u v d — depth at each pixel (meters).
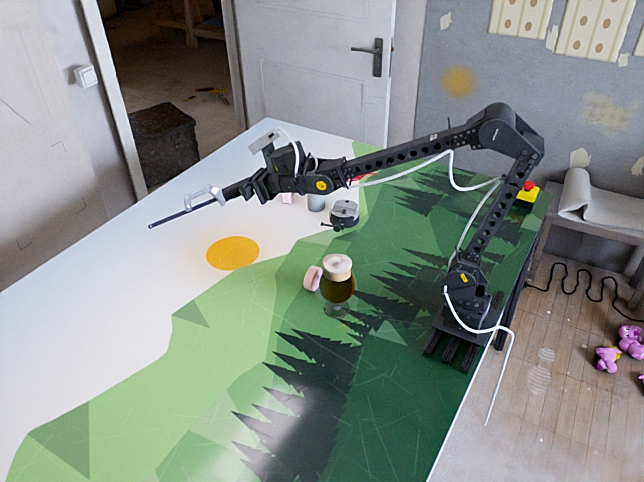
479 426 2.038
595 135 2.384
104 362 1.288
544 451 1.953
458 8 2.363
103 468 1.074
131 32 6.037
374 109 2.643
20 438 1.130
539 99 2.414
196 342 1.333
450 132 1.054
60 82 1.902
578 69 2.265
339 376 1.244
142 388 1.226
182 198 1.851
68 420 1.163
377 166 1.143
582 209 2.377
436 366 1.263
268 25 2.693
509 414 2.078
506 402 2.120
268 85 2.911
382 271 1.534
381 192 1.862
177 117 3.453
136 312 1.419
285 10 2.593
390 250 1.608
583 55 2.225
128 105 4.448
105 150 2.336
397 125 2.857
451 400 1.188
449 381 1.229
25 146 1.852
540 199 1.812
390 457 1.084
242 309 1.422
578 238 2.709
